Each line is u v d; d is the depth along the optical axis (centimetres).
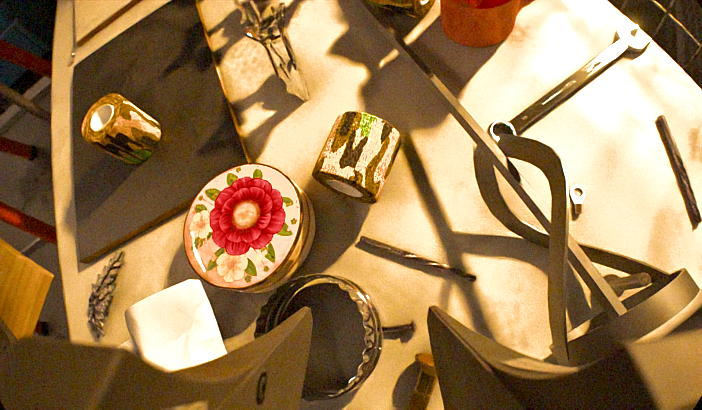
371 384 22.5
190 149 31.9
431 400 21.4
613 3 108.1
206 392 5.8
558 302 15.1
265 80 33.6
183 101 34.3
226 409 6.4
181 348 22.6
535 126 25.5
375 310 22.5
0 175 163.3
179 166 31.5
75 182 34.7
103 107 29.9
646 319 12.7
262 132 31.6
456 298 23.0
